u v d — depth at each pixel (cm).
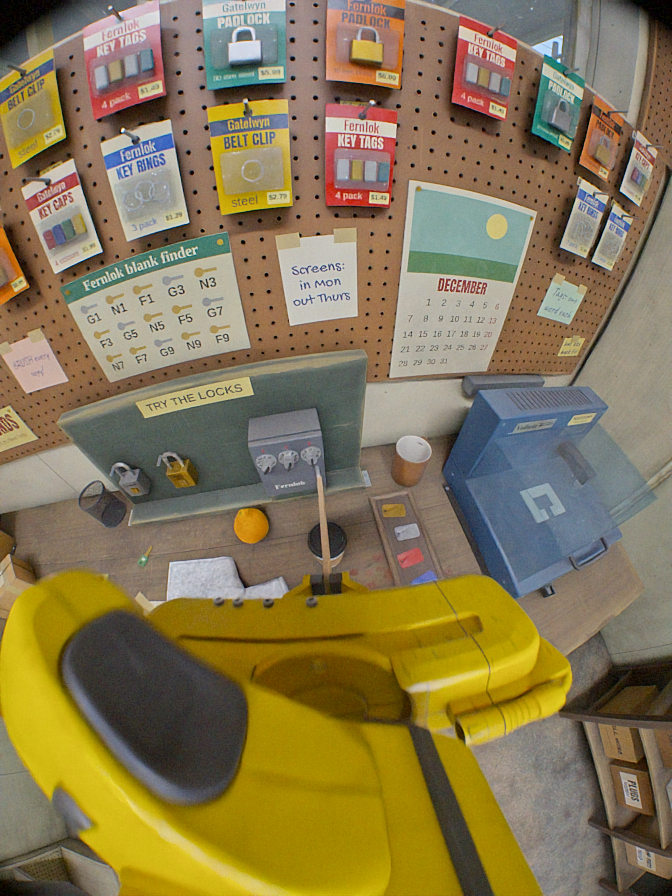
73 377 31.7
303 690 7.6
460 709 6.8
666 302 29.6
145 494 52.2
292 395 42.6
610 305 44.1
